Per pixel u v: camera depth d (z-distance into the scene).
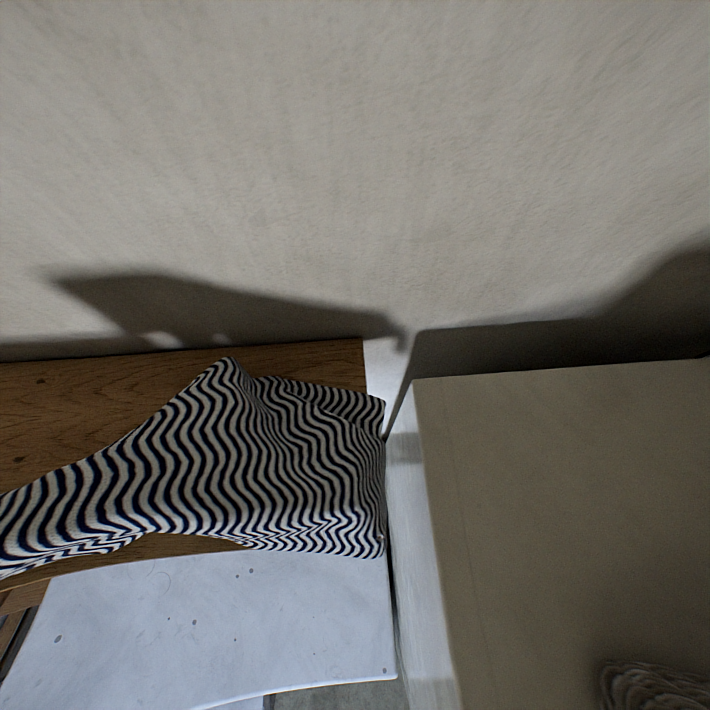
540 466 0.485
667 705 0.357
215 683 1.154
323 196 0.299
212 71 0.214
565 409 0.508
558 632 0.431
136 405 0.522
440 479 0.482
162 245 0.340
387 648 1.165
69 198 0.289
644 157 0.296
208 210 0.305
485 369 0.752
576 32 0.219
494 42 0.214
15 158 0.264
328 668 1.153
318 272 0.394
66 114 0.237
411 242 0.360
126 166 0.265
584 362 0.756
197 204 0.298
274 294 0.429
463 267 0.407
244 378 0.461
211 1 0.192
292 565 1.239
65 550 0.377
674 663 0.429
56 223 0.312
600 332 0.613
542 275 0.435
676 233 0.387
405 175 0.286
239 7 0.193
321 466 0.430
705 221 0.377
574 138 0.271
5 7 0.206
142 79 0.218
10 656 1.652
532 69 0.228
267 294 0.428
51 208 0.298
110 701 1.161
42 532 0.312
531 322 0.555
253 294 0.426
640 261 0.426
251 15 0.195
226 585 1.226
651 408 0.507
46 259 0.351
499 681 0.419
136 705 1.154
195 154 0.258
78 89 0.225
